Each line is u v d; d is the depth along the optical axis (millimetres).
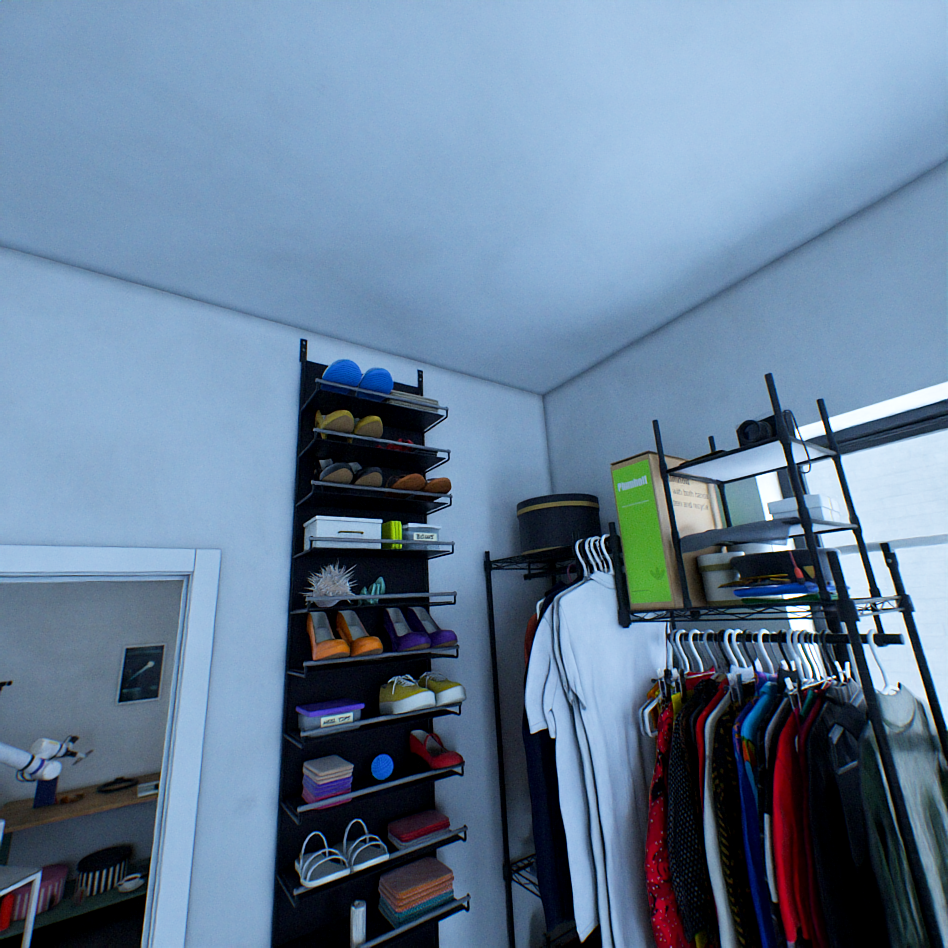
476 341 1806
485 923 1487
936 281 1147
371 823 1369
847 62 926
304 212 1189
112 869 3336
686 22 845
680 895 954
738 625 1433
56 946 3007
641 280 1519
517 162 1091
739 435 1134
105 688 3898
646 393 1805
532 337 1802
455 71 900
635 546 1290
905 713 939
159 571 1234
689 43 878
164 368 1381
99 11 781
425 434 1850
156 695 4067
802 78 950
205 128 975
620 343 1882
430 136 1019
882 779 807
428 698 1267
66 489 1181
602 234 1320
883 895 728
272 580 1396
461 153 1061
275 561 1415
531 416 2225
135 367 1339
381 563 1596
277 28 818
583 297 1586
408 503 1558
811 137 1075
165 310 1424
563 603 1192
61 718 3706
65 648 3824
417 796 1463
